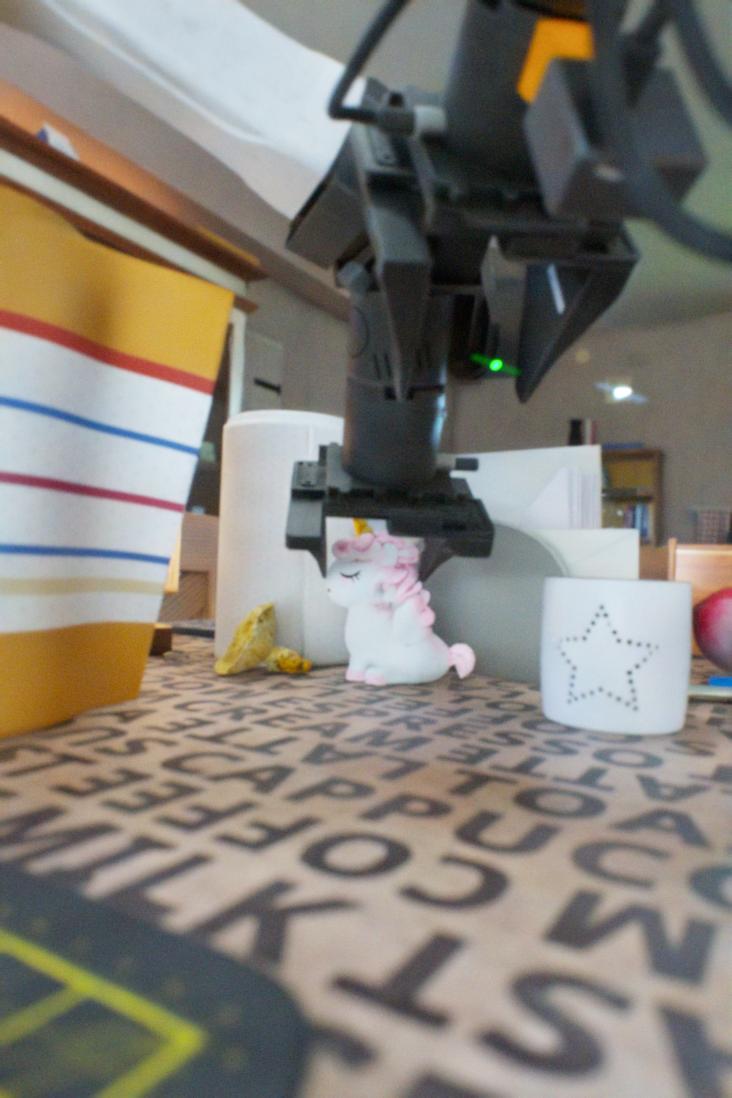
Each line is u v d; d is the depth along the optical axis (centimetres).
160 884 17.6
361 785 26.3
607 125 17.2
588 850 20.9
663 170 20.7
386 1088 11.0
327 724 36.2
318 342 396.9
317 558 47.3
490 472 63.2
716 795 26.9
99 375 35.0
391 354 37.7
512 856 20.2
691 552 74.9
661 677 36.8
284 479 56.0
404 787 26.2
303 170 35.7
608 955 15.1
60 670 33.8
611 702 36.8
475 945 15.3
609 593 37.0
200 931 15.4
